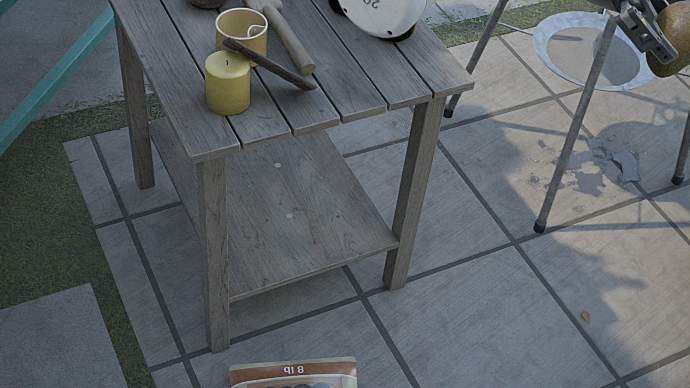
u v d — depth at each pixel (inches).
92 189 83.14
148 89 93.32
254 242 71.50
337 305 76.65
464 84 60.14
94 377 69.74
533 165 90.63
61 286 75.37
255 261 70.19
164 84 57.39
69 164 85.06
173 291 76.08
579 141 93.74
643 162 92.44
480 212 85.48
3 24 98.57
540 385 72.87
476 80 99.13
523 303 78.46
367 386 71.41
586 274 81.34
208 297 66.61
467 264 80.95
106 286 75.78
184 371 70.85
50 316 73.21
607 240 84.44
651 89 100.88
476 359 74.07
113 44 97.86
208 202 58.65
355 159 88.96
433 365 73.33
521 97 97.80
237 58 55.02
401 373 72.51
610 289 80.38
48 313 73.39
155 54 59.37
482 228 84.08
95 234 79.53
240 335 73.71
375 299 77.41
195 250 79.32
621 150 93.19
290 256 70.84
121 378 69.89
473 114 95.18
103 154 86.38
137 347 71.96
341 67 60.14
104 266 77.20
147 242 79.47
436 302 77.74
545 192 88.12
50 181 83.37
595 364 74.71
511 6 109.60
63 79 82.12
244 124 55.55
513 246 82.94
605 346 76.06
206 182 57.19
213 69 53.99
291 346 73.37
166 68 58.49
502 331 76.22
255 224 72.80
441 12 107.42
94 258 77.69
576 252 83.06
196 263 78.34
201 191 58.53
